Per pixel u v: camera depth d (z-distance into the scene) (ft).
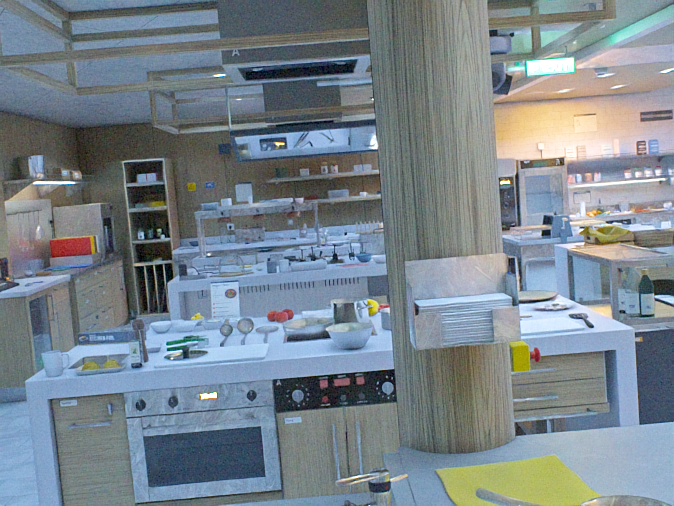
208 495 11.081
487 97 6.874
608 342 11.051
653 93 36.269
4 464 17.262
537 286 27.521
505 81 14.858
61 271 28.119
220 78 14.088
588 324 11.337
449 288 6.740
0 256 26.010
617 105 36.262
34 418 10.888
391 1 6.715
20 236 27.885
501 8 14.143
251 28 11.307
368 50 11.381
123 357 11.823
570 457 6.592
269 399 11.001
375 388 11.101
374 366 10.976
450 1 6.615
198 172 35.918
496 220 6.977
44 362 10.964
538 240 26.856
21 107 26.611
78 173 32.139
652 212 34.535
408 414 7.129
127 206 33.891
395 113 6.820
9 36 15.483
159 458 11.801
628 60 24.184
